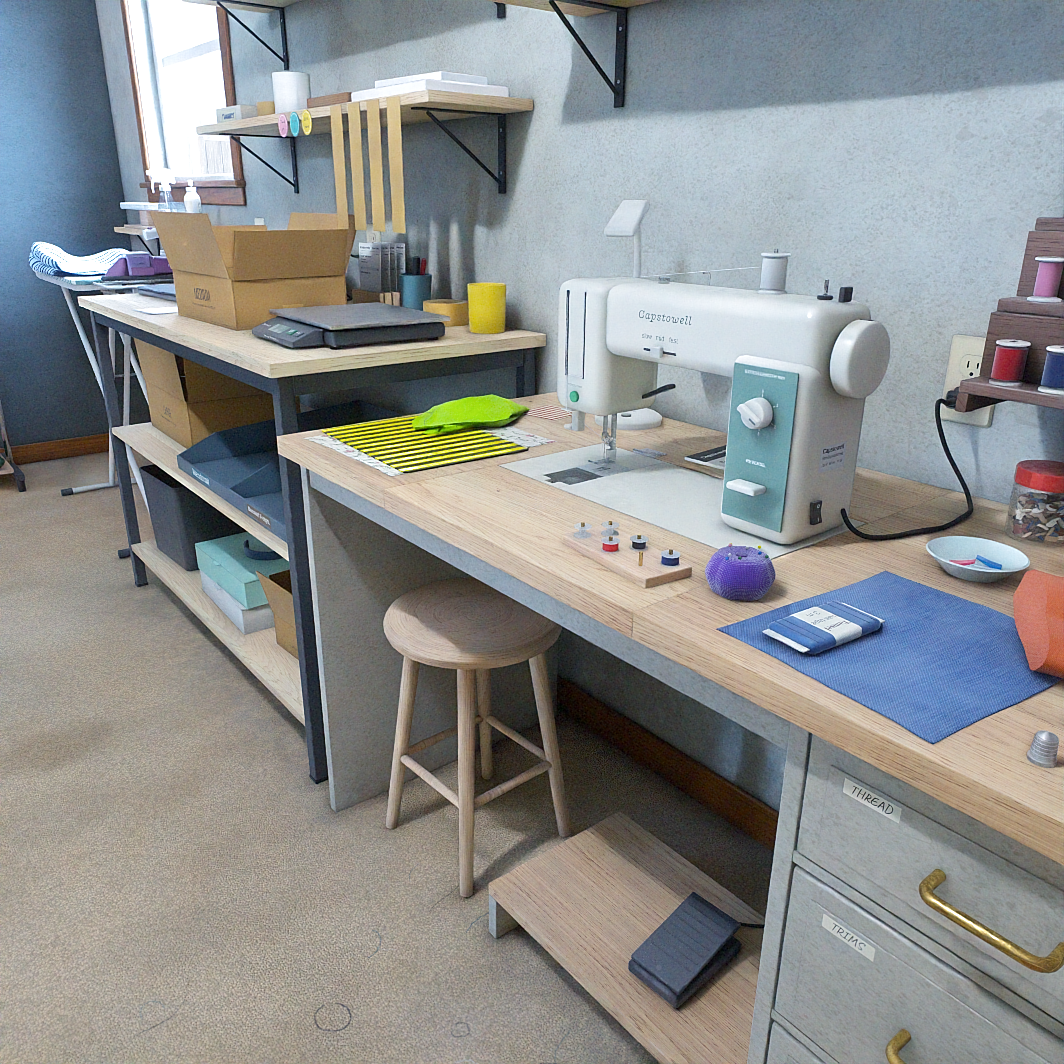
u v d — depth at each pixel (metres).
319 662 1.601
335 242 1.876
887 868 0.706
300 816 1.697
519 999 1.313
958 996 0.682
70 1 3.547
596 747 1.919
